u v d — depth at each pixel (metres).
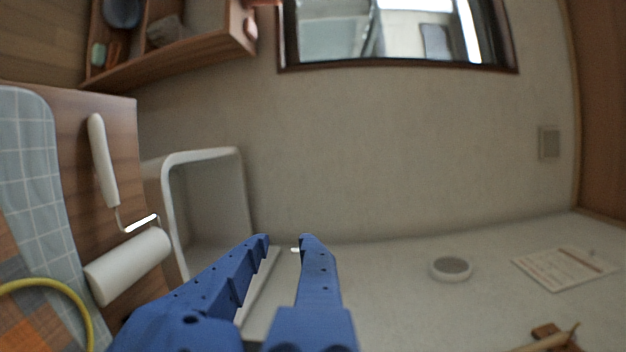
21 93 0.131
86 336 0.175
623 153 0.549
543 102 0.792
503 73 0.801
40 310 0.132
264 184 0.961
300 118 0.913
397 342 0.409
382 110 0.882
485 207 0.892
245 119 0.931
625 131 0.532
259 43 0.883
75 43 0.660
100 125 0.248
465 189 0.891
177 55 0.720
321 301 0.070
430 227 0.927
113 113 0.294
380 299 0.572
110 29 0.772
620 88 0.526
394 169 0.909
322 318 0.051
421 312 0.489
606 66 0.566
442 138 0.874
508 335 0.335
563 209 0.847
